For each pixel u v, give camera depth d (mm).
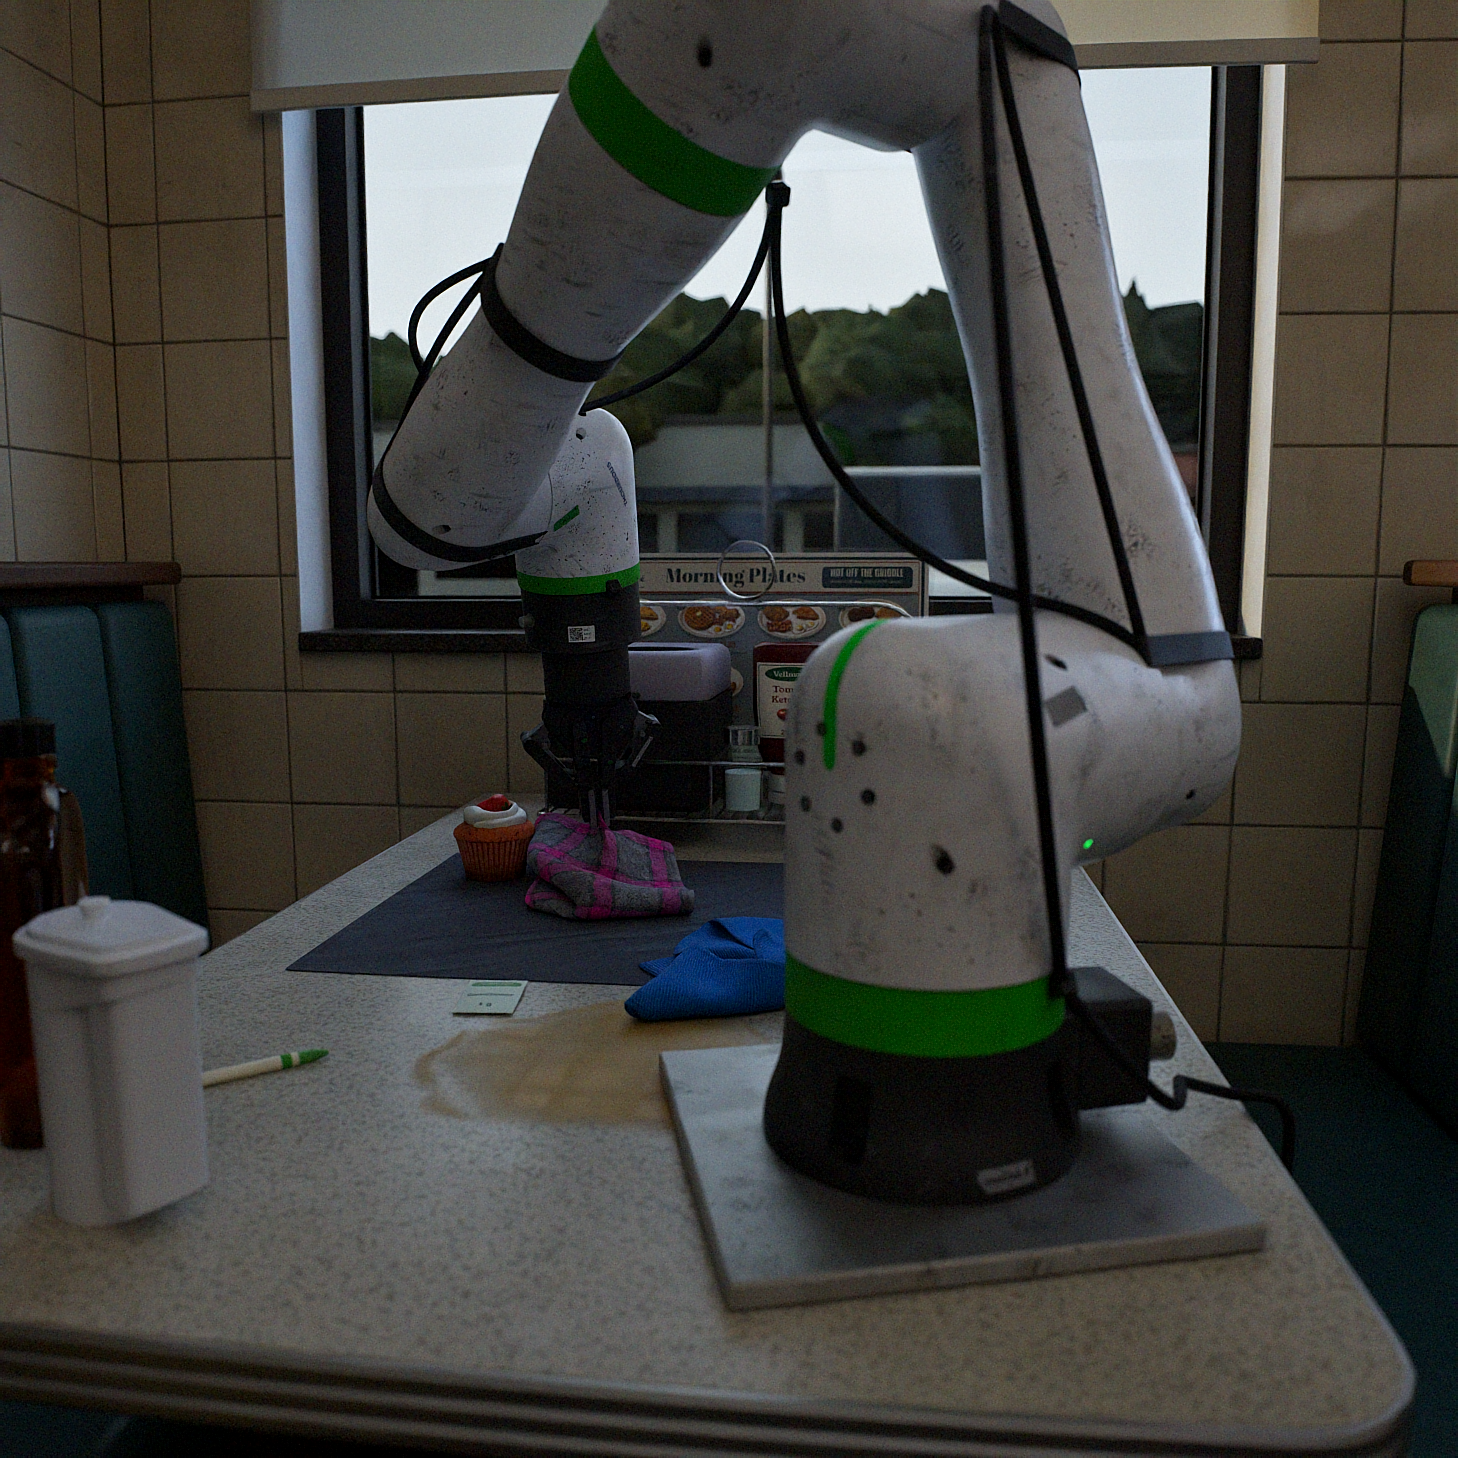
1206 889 1506
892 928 518
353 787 1628
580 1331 454
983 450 702
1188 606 641
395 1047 728
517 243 701
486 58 1456
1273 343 1412
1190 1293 476
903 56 610
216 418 1582
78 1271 489
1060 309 598
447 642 1567
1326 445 1420
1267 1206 541
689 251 676
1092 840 572
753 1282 466
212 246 1552
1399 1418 404
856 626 543
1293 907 1495
